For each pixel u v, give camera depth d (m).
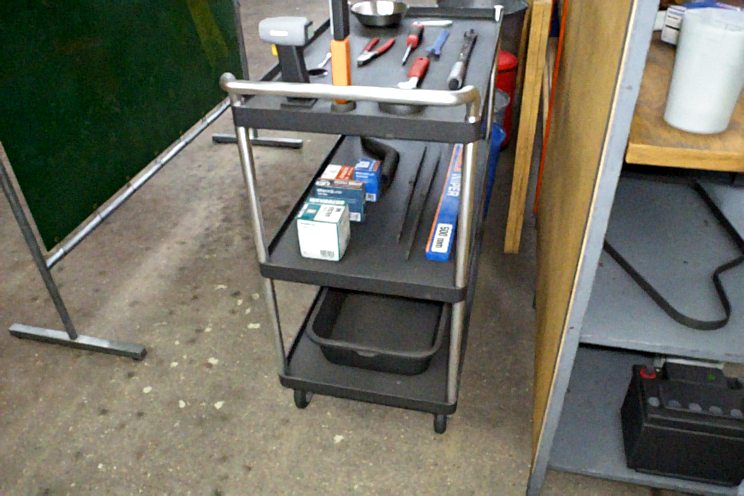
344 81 1.024
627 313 1.104
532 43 1.677
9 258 2.186
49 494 1.377
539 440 1.210
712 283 1.166
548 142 1.969
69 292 2.007
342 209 1.246
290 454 1.453
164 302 1.948
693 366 1.267
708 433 1.155
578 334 1.025
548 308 1.345
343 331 1.585
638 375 1.286
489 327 1.800
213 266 2.103
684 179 1.477
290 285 2.000
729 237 1.293
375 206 1.449
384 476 1.394
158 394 1.623
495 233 2.215
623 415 1.364
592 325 1.081
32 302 1.969
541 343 1.414
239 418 1.548
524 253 2.105
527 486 1.328
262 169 2.702
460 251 1.099
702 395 1.201
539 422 1.246
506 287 1.953
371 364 1.452
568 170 1.254
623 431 1.345
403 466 1.415
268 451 1.462
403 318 1.620
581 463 1.291
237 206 2.439
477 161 1.626
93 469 1.431
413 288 1.173
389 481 1.383
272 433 1.506
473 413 1.537
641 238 1.302
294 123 1.023
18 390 1.648
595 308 1.118
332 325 1.594
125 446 1.485
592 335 1.060
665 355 1.414
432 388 1.418
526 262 2.061
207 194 2.530
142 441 1.496
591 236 0.908
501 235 2.203
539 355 1.428
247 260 2.126
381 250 1.296
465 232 1.073
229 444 1.482
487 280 1.987
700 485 1.234
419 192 1.498
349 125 0.999
